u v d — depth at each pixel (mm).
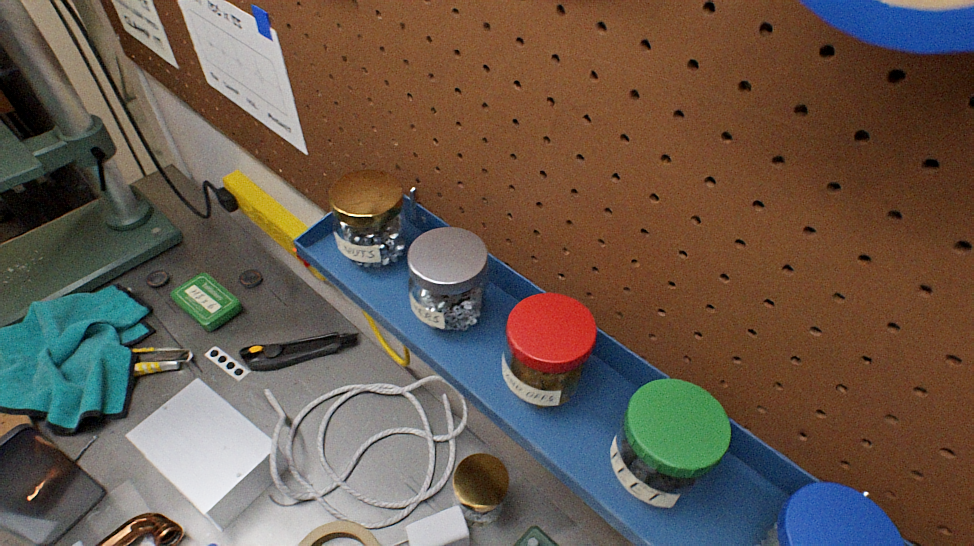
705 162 292
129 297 884
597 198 358
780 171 267
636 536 353
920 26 145
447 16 364
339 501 706
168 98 951
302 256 511
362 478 724
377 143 509
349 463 731
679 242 332
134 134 1994
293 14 490
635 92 327
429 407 788
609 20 287
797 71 239
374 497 709
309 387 807
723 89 265
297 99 571
